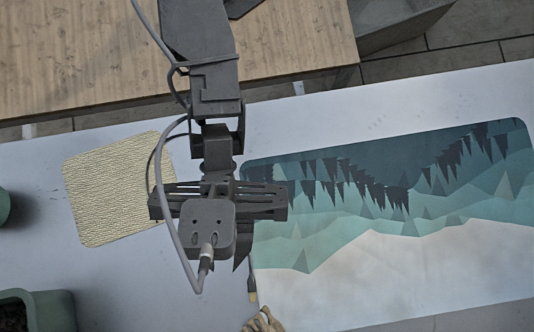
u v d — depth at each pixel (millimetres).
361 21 1560
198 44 327
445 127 606
